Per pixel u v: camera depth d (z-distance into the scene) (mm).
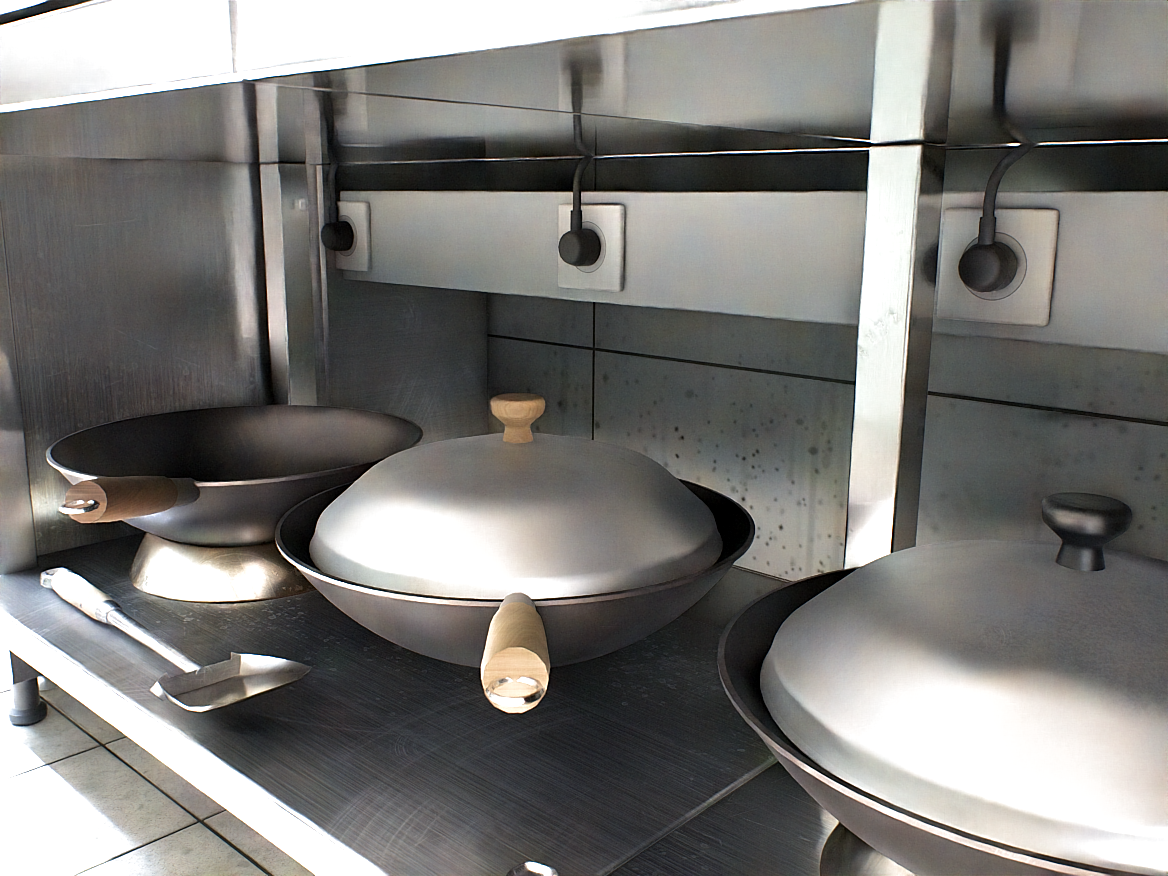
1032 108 460
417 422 1504
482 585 689
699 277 997
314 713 803
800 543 1274
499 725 787
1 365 1060
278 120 570
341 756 742
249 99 450
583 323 1458
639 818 670
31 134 719
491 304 1577
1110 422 1018
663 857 631
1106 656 472
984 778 445
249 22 370
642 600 694
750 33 263
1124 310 753
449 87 395
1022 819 433
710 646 931
